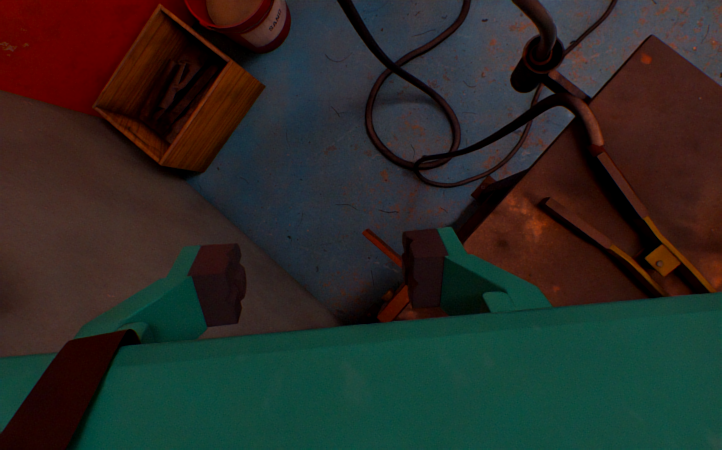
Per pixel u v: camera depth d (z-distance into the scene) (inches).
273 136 51.51
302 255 51.64
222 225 49.84
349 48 49.57
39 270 24.34
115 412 2.24
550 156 15.18
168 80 48.23
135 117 51.42
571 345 2.59
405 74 42.33
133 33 46.37
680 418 2.15
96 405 2.28
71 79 44.24
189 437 2.10
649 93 14.59
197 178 53.31
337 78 49.96
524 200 15.39
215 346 2.67
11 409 2.26
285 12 47.71
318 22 50.00
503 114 47.25
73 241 28.56
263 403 2.27
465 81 47.72
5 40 36.48
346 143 50.15
